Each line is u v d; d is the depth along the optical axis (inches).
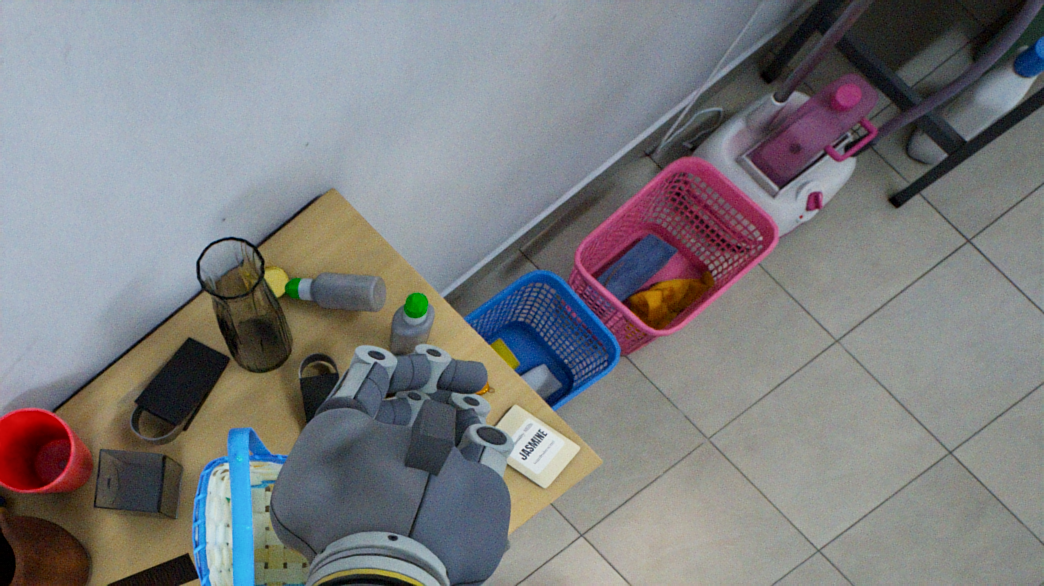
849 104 51.19
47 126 20.45
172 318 33.52
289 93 26.20
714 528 64.56
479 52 32.48
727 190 56.31
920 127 57.44
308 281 31.83
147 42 20.26
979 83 56.30
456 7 28.44
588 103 46.82
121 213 25.75
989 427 63.05
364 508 10.74
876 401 63.70
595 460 32.19
